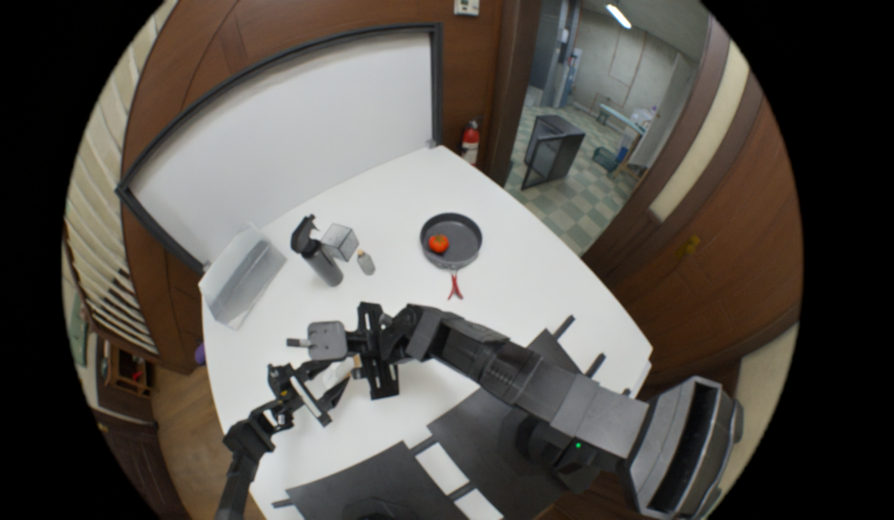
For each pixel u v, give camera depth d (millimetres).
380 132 783
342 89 561
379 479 321
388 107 714
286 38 382
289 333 520
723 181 266
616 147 2740
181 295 698
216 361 448
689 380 65
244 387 423
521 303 563
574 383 122
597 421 94
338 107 604
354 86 576
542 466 269
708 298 463
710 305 453
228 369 442
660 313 777
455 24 637
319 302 571
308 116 563
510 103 1093
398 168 880
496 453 351
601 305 545
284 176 663
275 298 575
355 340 244
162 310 612
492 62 895
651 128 1062
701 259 477
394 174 858
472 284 596
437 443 390
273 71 375
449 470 353
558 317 536
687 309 596
